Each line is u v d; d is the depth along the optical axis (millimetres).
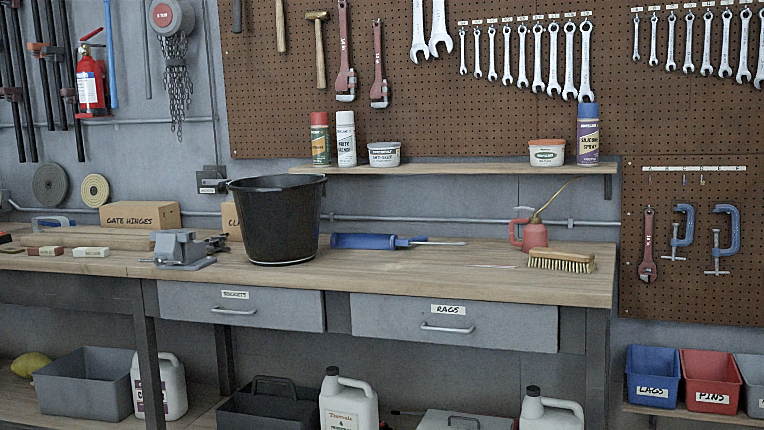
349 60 2456
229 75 2636
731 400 2005
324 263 2172
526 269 1995
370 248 2338
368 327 1996
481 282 1885
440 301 1902
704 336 2238
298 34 2505
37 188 3059
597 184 2265
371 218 2550
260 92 2604
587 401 1829
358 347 2695
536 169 2165
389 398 2690
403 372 2647
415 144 2430
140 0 2664
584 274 1917
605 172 2095
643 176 2186
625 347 2334
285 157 2619
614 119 2184
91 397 2637
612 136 2196
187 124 2775
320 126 2414
